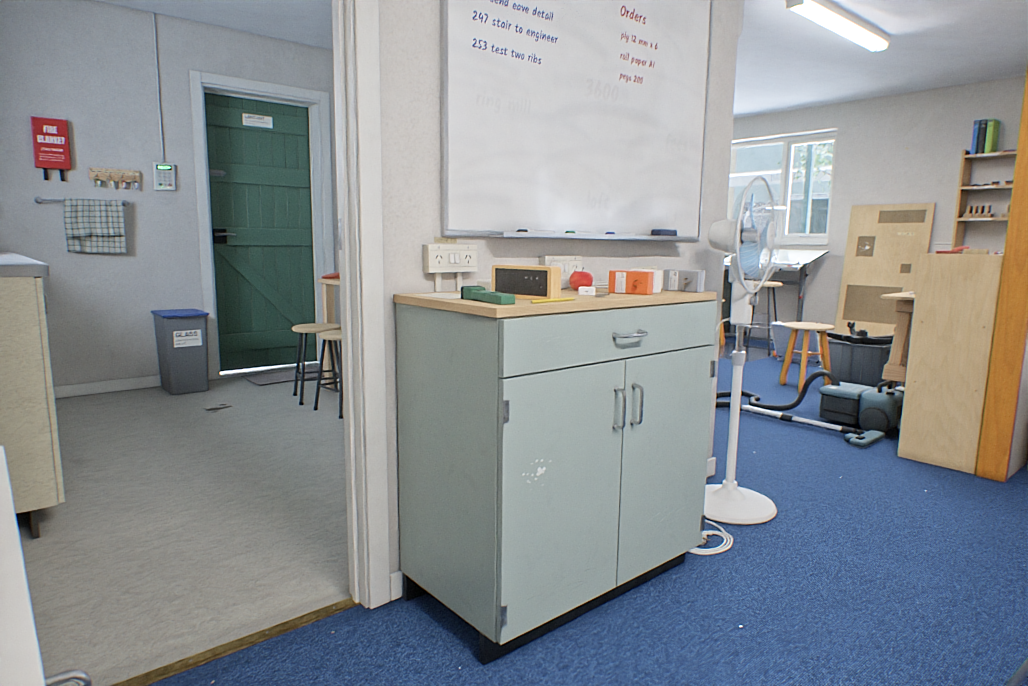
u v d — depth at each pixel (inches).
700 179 96.42
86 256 156.48
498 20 69.17
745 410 148.14
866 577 75.90
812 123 256.63
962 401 111.41
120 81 156.32
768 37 172.68
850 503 97.85
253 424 136.07
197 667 58.48
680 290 73.32
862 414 134.58
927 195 228.24
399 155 64.14
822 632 64.97
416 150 65.30
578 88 78.03
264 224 189.39
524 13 71.32
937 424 114.70
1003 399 106.18
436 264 67.12
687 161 93.81
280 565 77.18
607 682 57.24
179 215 168.60
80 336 157.79
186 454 116.53
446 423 60.29
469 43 67.22
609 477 63.97
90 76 152.31
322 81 188.46
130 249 162.35
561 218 78.97
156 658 59.63
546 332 55.80
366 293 63.14
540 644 62.59
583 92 78.65
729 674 58.46
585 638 63.63
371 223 62.52
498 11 69.05
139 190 161.95
